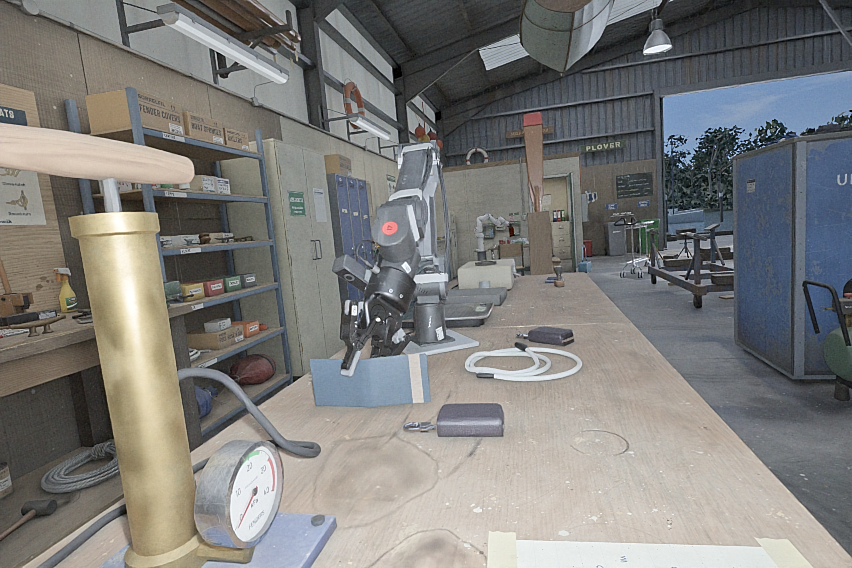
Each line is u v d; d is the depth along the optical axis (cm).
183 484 35.1
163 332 34.1
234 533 31.0
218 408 298.1
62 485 191.5
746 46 1134.4
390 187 796.6
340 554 37.3
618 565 33.4
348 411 67.5
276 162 352.1
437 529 39.3
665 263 695.8
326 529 38.9
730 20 1145.6
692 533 36.1
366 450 54.8
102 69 268.3
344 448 55.8
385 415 64.8
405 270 72.0
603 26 639.1
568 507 40.7
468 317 113.5
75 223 31.0
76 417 236.6
